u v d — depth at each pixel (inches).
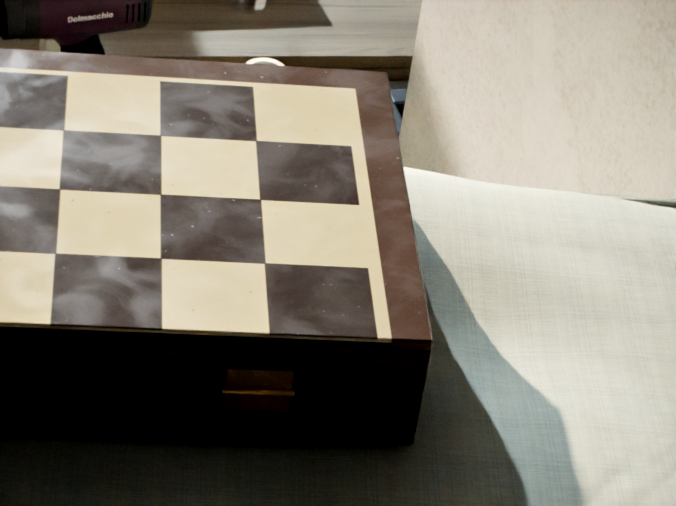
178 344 29.51
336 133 34.04
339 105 34.76
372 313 30.22
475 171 57.37
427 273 35.27
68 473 30.24
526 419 32.63
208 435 30.88
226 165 32.87
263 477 30.73
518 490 31.24
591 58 49.77
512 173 55.11
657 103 47.12
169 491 30.24
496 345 34.48
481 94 56.11
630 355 34.39
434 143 59.77
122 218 31.35
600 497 31.30
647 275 36.13
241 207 31.98
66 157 32.48
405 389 30.51
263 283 30.47
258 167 32.94
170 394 30.20
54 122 33.24
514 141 54.65
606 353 34.35
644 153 48.10
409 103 61.03
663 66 46.58
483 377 33.62
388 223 32.13
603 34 48.99
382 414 30.85
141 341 29.42
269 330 29.59
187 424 30.67
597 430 32.56
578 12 49.99
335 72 35.61
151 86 34.49
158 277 30.27
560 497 31.21
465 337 34.43
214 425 30.73
